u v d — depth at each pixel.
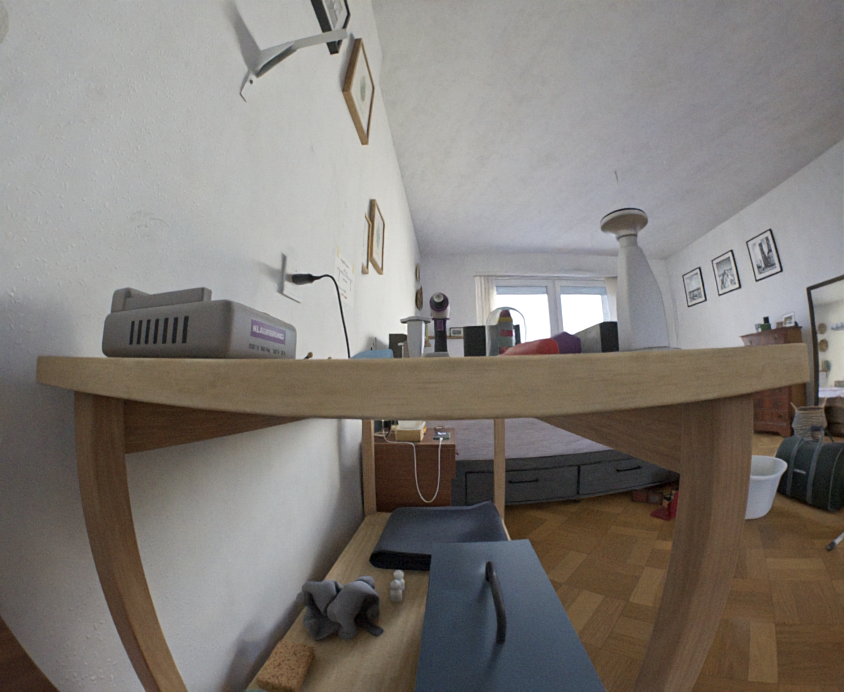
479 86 1.702
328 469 0.816
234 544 0.379
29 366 0.126
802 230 1.734
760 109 1.209
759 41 0.727
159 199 0.273
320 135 0.747
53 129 0.113
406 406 0.105
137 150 0.222
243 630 0.331
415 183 2.875
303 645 0.332
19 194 0.099
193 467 0.330
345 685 0.279
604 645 0.532
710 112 1.460
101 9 0.096
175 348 0.166
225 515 0.376
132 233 0.241
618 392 0.101
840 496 0.564
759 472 1.062
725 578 0.106
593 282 4.458
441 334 0.931
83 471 0.139
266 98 0.463
